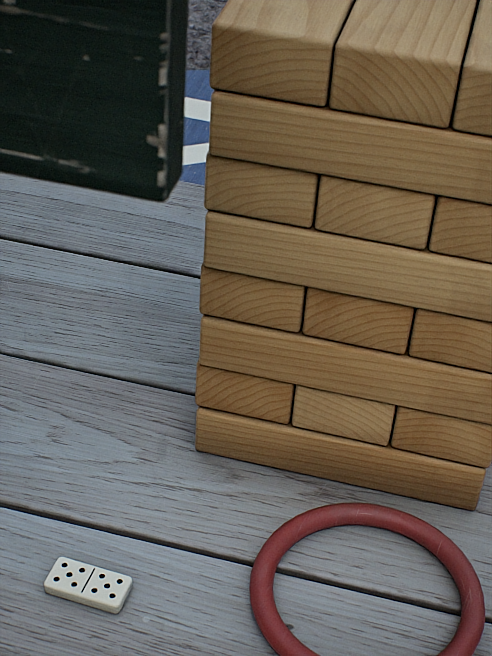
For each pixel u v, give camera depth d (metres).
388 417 0.720
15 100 0.375
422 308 0.663
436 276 0.647
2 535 0.711
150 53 0.353
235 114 0.616
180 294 0.915
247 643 0.659
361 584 0.698
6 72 0.369
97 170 0.383
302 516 0.720
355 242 0.647
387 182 0.618
